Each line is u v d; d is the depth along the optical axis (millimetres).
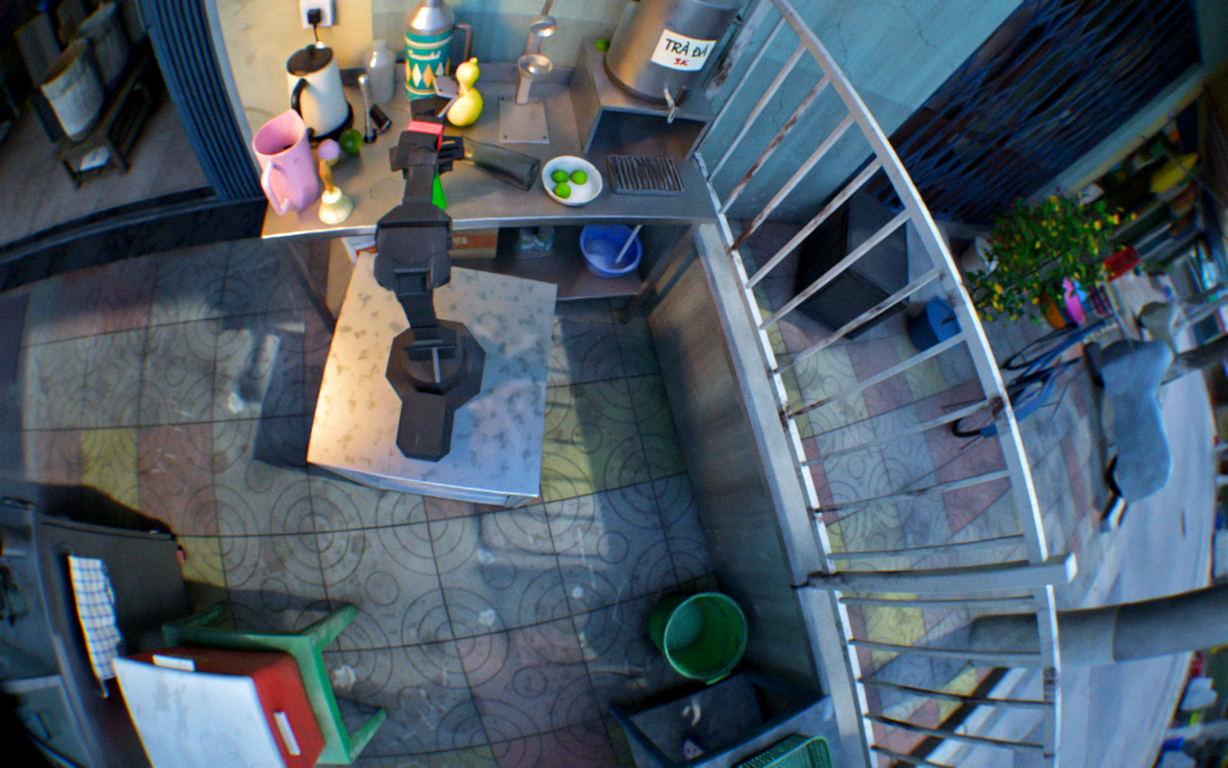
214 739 314
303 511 1129
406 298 519
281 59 827
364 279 891
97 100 771
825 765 845
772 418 1334
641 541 1527
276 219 778
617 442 1648
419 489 1210
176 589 687
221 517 978
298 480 1160
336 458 732
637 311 1902
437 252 521
